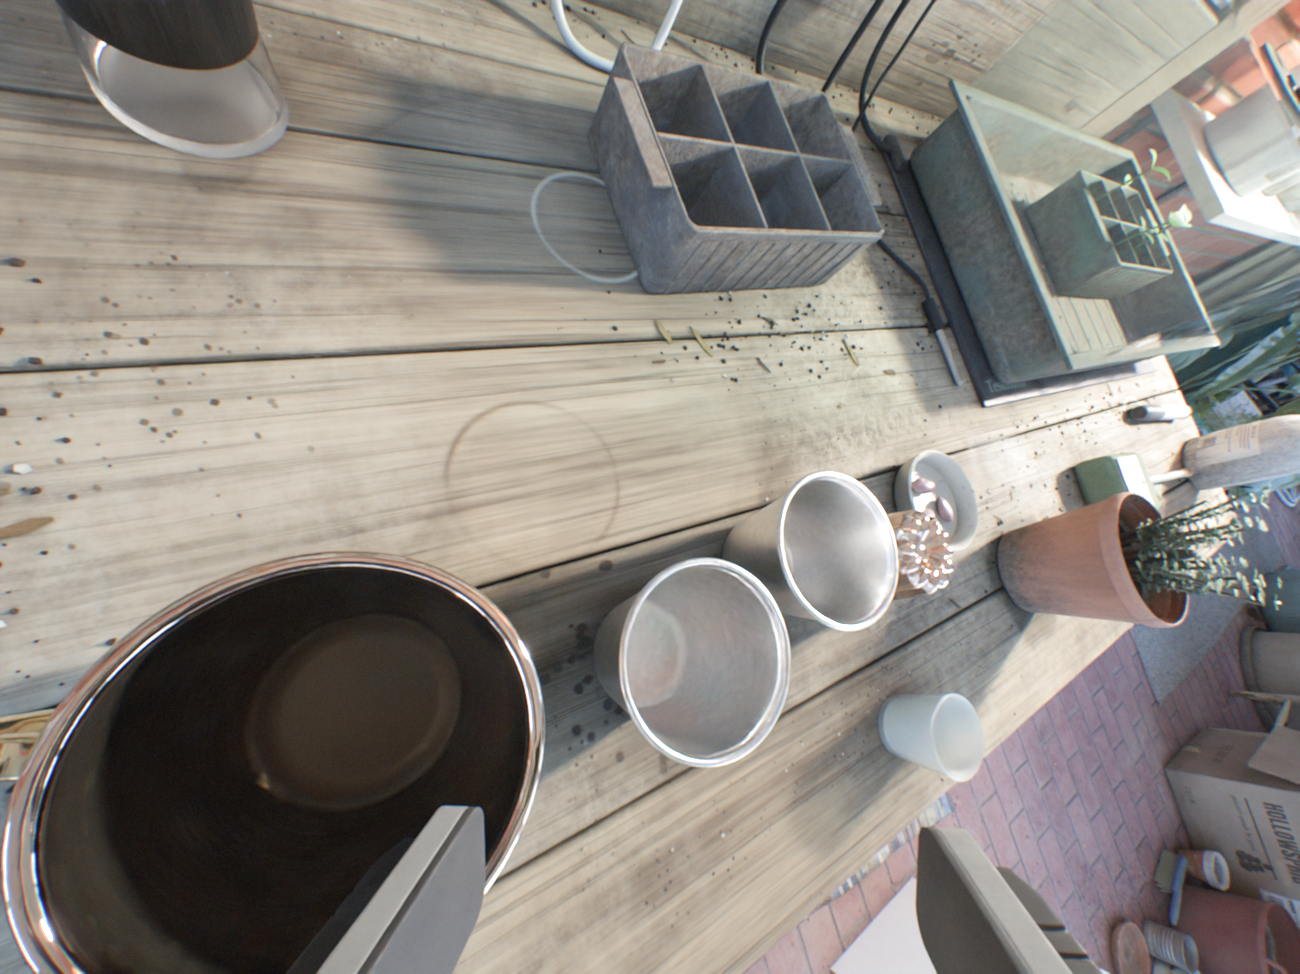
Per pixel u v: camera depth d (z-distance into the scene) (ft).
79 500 0.524
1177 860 6.147
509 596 0.697
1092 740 6.175
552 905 0.630
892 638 1.017
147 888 0.357
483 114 0.873
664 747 0.527
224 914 0.385
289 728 0.551
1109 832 5.870
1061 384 1.631
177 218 0.626
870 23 1.318
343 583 0.524
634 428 0.858
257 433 0.608
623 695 0.524
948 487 1.198
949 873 0.256
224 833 0.451
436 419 0.710
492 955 0.590
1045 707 5.903
